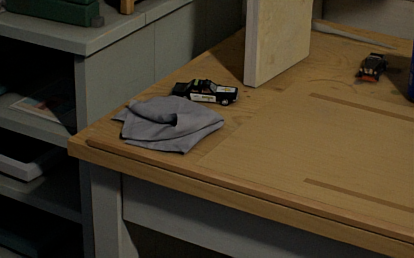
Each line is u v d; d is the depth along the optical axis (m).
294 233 0.963
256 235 0.991
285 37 1.219
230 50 1.309
